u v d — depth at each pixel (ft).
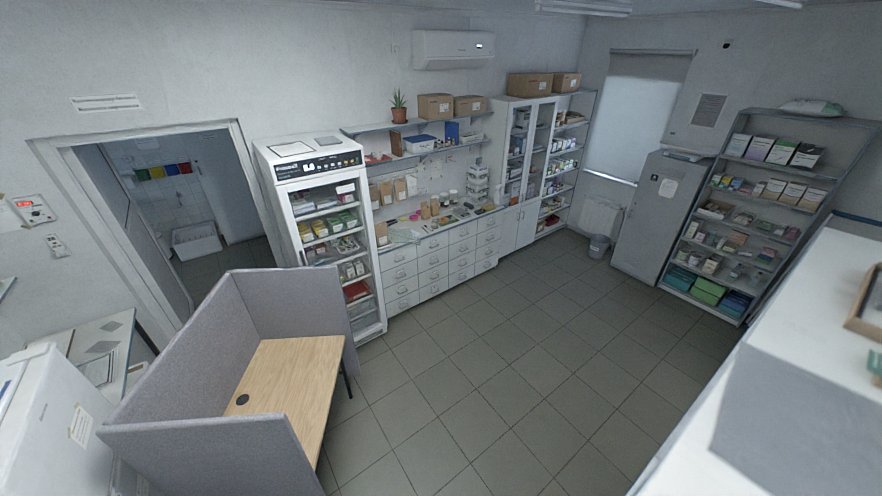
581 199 15.248
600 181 14.184
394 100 9.273
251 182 8.217
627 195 13.407
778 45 8.757
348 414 8.166
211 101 6.851
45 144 5.910
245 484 4.546
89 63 5.641
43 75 5.403
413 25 8.673
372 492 6.749
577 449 7.466
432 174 11.283
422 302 11.694
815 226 9.267
